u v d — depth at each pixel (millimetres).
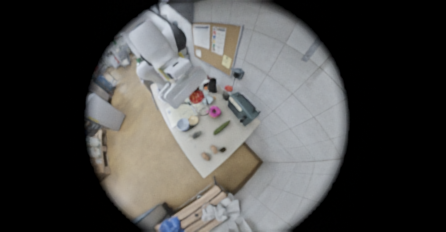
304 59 199
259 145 938
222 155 501
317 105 252
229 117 633
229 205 548
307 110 312
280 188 463
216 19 345
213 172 1059
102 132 942
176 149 1160
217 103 687
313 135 330
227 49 473
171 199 804
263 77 438
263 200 483
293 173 476
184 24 548
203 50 650
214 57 620
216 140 543
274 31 216
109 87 1406
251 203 543
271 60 331
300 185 336
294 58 235
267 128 673
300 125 390
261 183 709
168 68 172
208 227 431
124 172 828
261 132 775
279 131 571
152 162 1012
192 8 345
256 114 487
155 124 1310
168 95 234
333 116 195
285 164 650
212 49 564
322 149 294
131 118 1306
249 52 392
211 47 558
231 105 600
